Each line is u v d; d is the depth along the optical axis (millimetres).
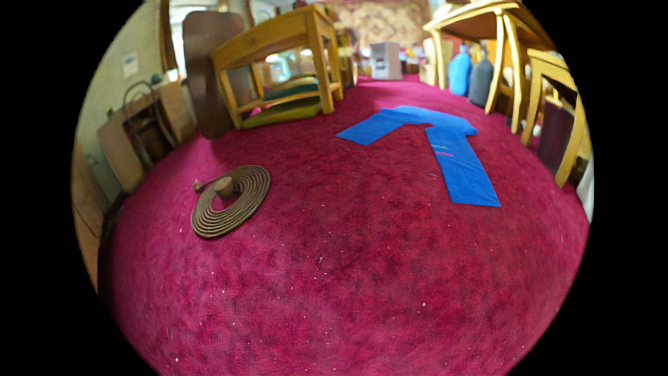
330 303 152
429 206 236
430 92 1027
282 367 83
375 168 337
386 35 3327
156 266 175
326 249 212
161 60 700
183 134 1176
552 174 161
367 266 183
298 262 200
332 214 259
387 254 190
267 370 76
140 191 573
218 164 503
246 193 330
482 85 576
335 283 171
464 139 382
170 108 932
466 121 498
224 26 487
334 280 175
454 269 147
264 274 188
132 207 424
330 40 681
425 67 1483
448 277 142
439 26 729
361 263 188
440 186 264
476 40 691
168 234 255
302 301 156
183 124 1150
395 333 108
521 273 85
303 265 196
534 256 84
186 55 378
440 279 144
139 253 192
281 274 187
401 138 428
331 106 696
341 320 133
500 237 148
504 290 86
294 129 612
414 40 3175
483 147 342
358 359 91
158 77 782
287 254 212
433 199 245
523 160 258
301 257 206
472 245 161
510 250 123
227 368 62
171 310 108
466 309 99
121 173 470
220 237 245
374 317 130
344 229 234
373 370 75
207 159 580
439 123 489
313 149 446
